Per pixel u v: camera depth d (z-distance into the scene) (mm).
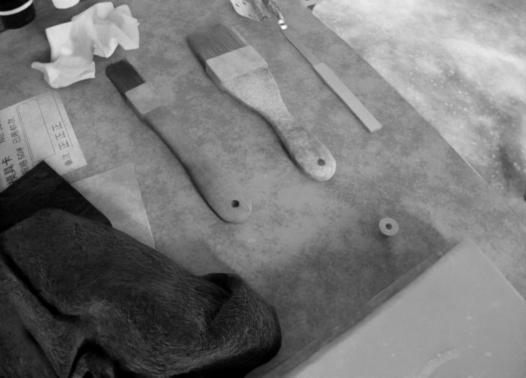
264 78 431
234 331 273
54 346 258
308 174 378
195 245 348
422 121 427
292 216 365
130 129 407
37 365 241
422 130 420
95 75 445
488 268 300
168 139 388
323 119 422
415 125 423
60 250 275
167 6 510
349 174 389
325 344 298
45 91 432
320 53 473
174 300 275
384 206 373
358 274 340
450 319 280
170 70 450
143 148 396
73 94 430
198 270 337
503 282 295
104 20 474
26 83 438
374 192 380
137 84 424
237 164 390
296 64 461
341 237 356
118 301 266
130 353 272
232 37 465
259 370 299
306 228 360
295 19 504
